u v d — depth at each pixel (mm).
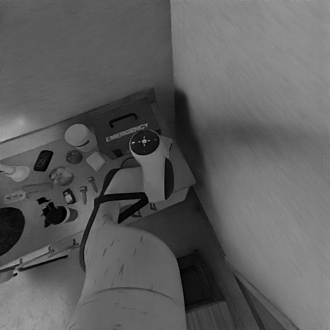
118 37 504
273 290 600
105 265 151
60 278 1360
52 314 1281
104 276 140
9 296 1355
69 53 494
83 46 491
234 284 1232
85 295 137
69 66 525
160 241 184
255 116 318
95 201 292
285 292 514
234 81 337
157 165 335
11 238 607
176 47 557
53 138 754
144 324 111
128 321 110
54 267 1394
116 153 641
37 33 434
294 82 224
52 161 733
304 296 422
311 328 458
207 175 824
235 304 1192
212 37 352
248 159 402
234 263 1038
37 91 559
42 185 651
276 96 257
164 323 117
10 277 990
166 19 512
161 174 341
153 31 527
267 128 301
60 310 1284
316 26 182
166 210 1473
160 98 811
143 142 330
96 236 202
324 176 237
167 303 129
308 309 431
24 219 638
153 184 337
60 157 737
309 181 262
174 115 992
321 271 326
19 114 610
